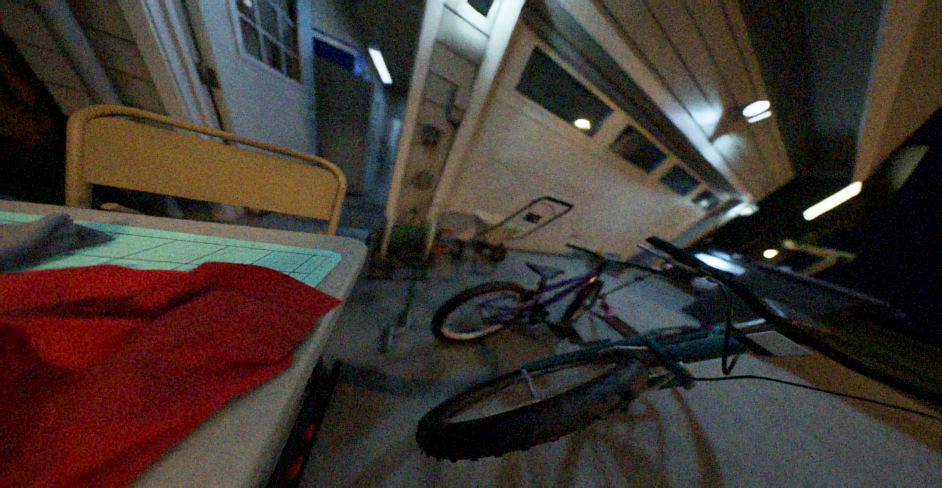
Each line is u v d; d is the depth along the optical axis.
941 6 1.088
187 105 0.807
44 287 0.140
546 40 1.057
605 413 0.276
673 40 1.122
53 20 0.582
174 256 0.206
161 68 0.719
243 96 0.979
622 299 1.930
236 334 0.144
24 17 0.599
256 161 0.416
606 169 1.848
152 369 0.112
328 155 1.986
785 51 1.362
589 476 0.566
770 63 1.398
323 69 1.566
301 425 0.332
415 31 2.575
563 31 1.021
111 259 0.182
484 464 0.521
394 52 3.347
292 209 0.461
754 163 2.233
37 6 0.563
